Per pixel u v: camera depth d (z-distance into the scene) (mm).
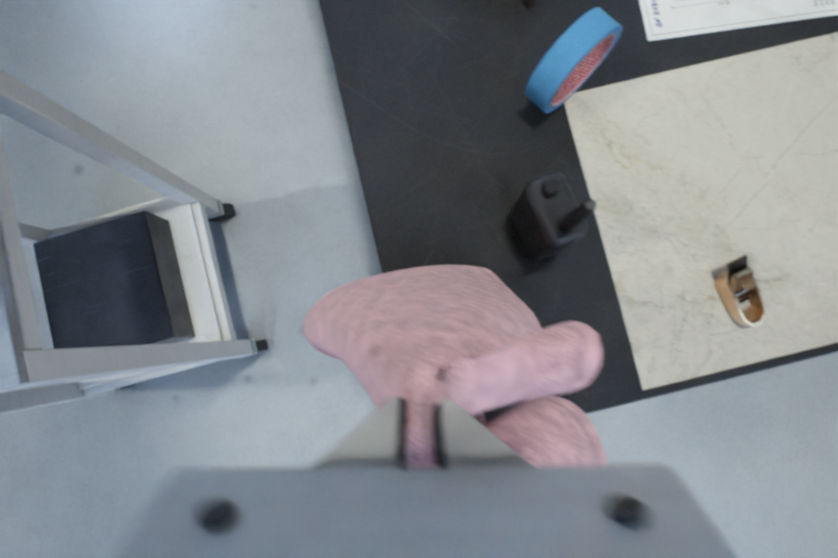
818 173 535
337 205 1394
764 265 530
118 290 1071
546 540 83
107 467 1363
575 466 102
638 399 526
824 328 522
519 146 552
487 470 101
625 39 557
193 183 1416
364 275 1375
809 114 541
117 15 1468
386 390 201
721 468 1297
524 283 540
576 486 96
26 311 586
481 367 187
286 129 1418
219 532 86
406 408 177
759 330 525
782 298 527
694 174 541
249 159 1415
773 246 531
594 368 219
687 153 543
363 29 570
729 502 1289
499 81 559
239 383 1366
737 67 548
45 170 1438
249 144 1419
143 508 1350
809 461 1288
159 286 1068
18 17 1481
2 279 561
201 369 1373
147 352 811
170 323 1062
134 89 1446
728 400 1310
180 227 1181
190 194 1155
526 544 83
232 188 1410
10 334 552
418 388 162
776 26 551
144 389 1375
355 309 338
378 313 293
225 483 99
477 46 563
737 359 524
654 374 526
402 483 98
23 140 1449
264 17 1447
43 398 1051
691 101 547
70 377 627
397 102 562
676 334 528
